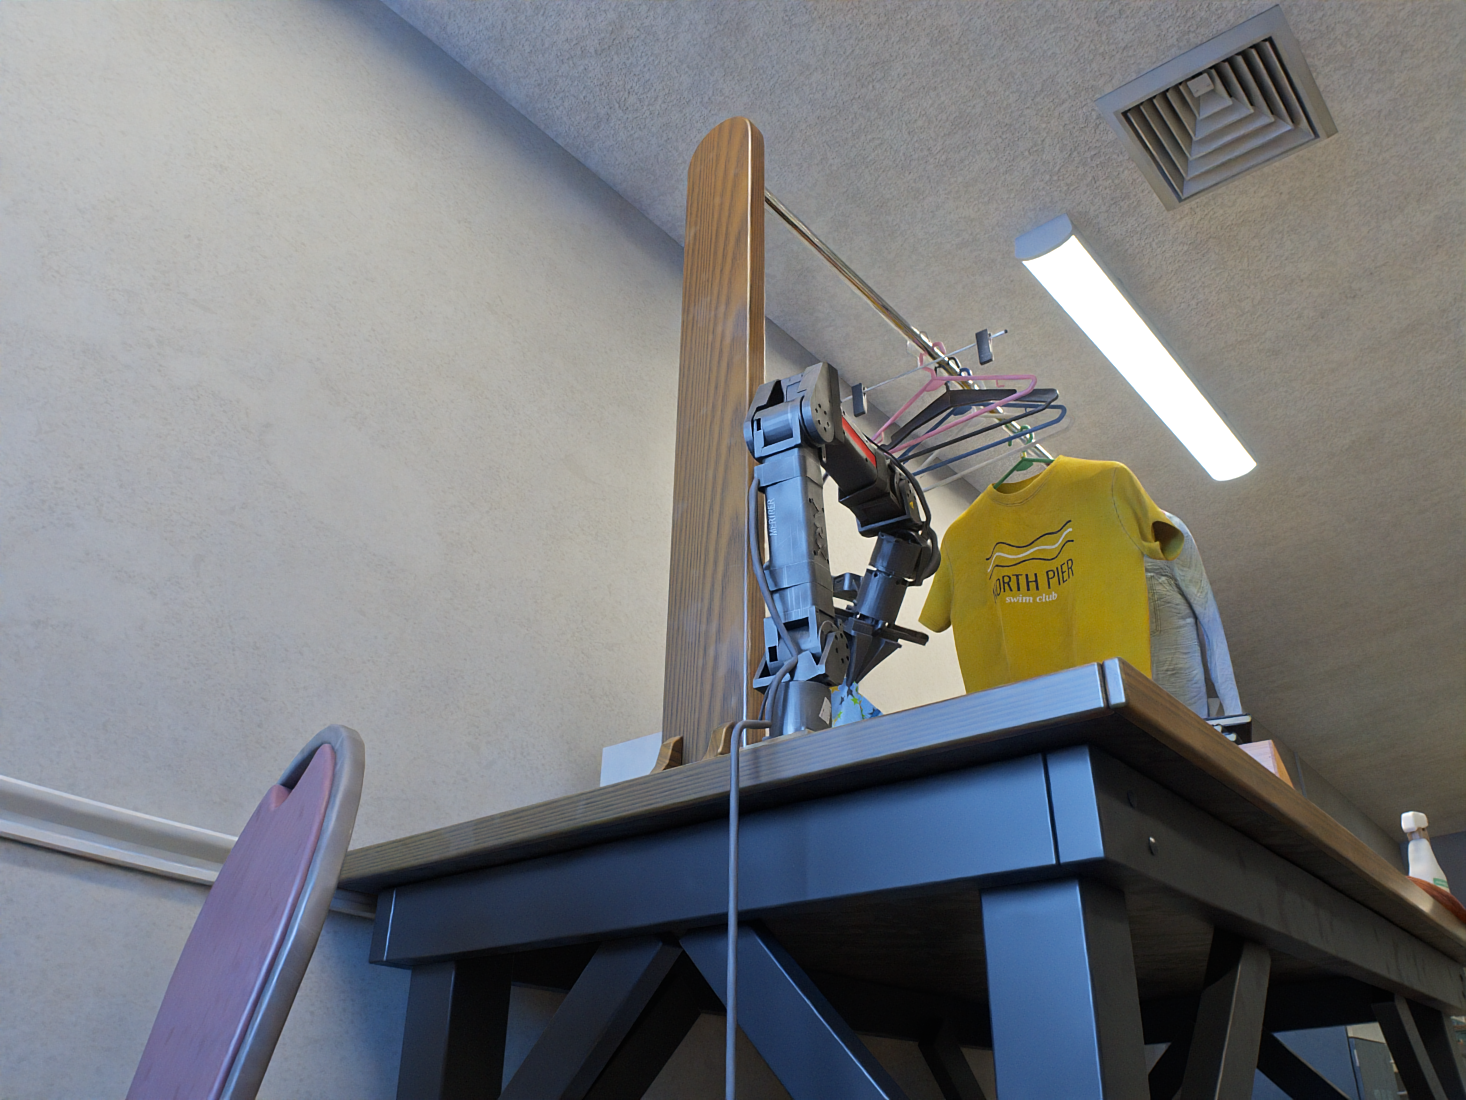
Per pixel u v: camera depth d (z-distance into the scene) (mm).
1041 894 850
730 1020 842
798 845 973
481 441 1859
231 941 878
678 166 2357
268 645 1442
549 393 2033
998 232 2511
